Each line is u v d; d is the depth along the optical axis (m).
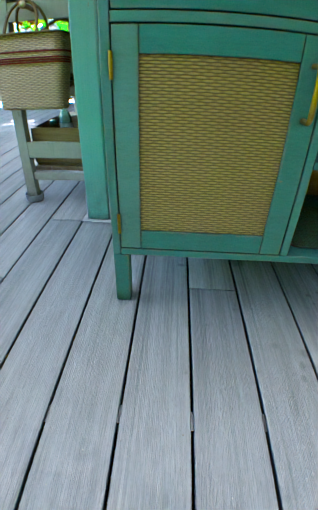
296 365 0.675
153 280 0.925
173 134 0.591
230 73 0.521
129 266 0.783
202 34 0.483
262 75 0.519
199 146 0.601
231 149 0.601
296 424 0.557
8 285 0.889
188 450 0.519
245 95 0.541
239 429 0.552
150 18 0.473
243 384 0.635
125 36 0.491
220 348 0.715
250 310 0.825
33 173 1.331
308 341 0.734
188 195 0.663
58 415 0.567
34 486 0.456
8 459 0.489
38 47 0.919
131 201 0.673
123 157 0.617
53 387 0.618
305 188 0.631
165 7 0.463
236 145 0.596
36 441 0.524
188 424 0.561
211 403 0.598
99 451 0.513
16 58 0.939
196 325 0.775
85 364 0.669
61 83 0.997
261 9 0.453
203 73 0.525
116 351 0.701
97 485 0.465
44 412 0.570
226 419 0.569
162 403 0.596
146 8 0.467
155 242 0.732
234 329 0.766
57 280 0.916
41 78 0.979
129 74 0.528
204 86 0.537
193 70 0.523
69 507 0.433
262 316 0.807
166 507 0.440
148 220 0.705
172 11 0.466
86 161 1.106
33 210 1.317
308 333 0.756
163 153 0.614
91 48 0.891
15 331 0.741
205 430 0.551
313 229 0.836
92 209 1.219
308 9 0.445
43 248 1.063
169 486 0.468
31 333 0.738
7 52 0.927
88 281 0.915
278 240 0.709
